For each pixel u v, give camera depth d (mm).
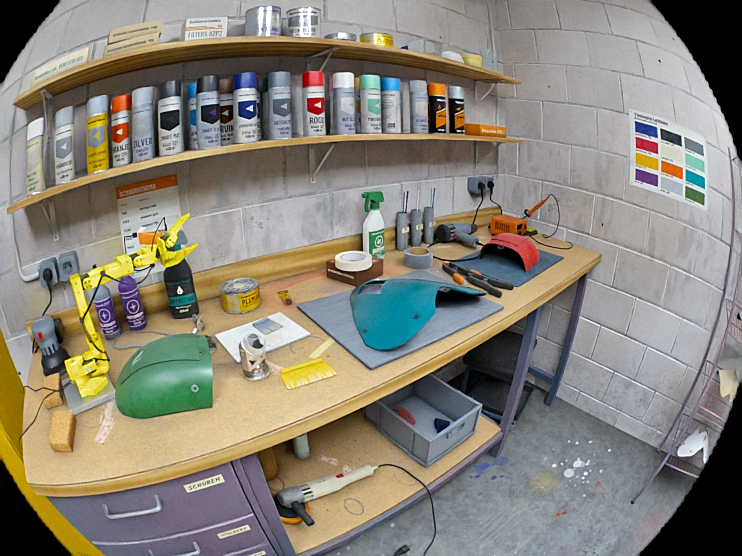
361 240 1415
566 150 1512
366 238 1344
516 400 1372
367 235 1337
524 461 1449
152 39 644
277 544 785
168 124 778
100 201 852
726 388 608
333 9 1064
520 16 1406
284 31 1006
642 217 1242
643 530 680
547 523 1061
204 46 739
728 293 795
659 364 1236
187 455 535
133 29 600
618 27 941
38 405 543
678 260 1097
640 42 873
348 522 1060
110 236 905
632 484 1052
